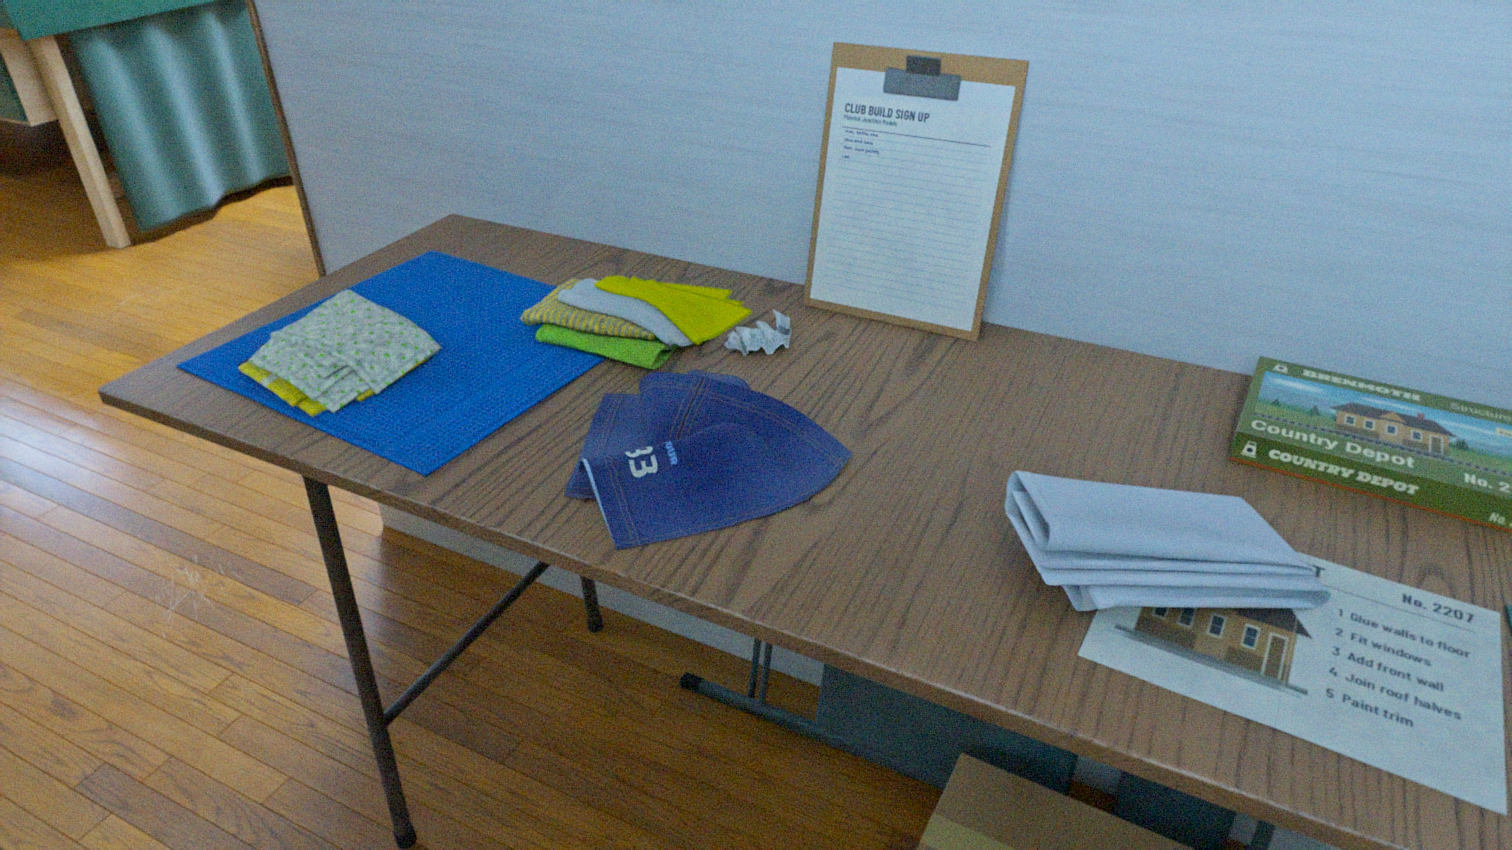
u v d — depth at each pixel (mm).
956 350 1182
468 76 1446
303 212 1752
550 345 1197
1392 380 1077
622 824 1518
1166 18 1005
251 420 1070
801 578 850
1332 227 1030
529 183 1494
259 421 1068
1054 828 1269
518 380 1129
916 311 1219
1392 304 1040
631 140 1372
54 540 2103
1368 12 927
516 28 1367
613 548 886
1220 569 799
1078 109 1086
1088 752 713
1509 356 1015
